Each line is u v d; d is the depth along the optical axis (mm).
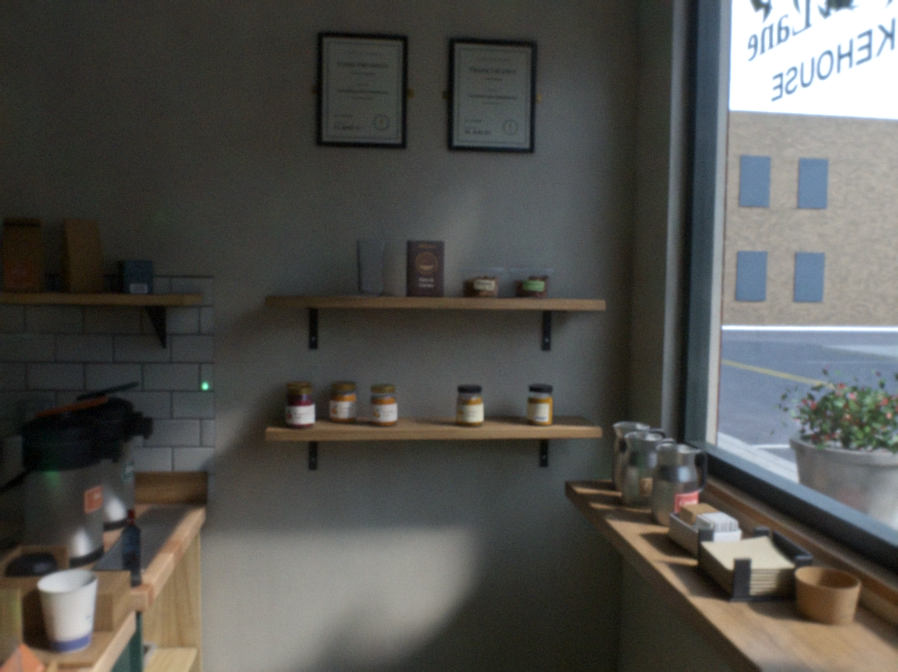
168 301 1842
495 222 2139
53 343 2030
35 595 1271
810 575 1165
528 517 2207
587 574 2239
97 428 1639
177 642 2083
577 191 2159
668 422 1972
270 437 1921
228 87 2035
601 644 2259
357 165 2086
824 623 1093
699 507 1448
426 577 2186
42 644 1239
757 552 1257
